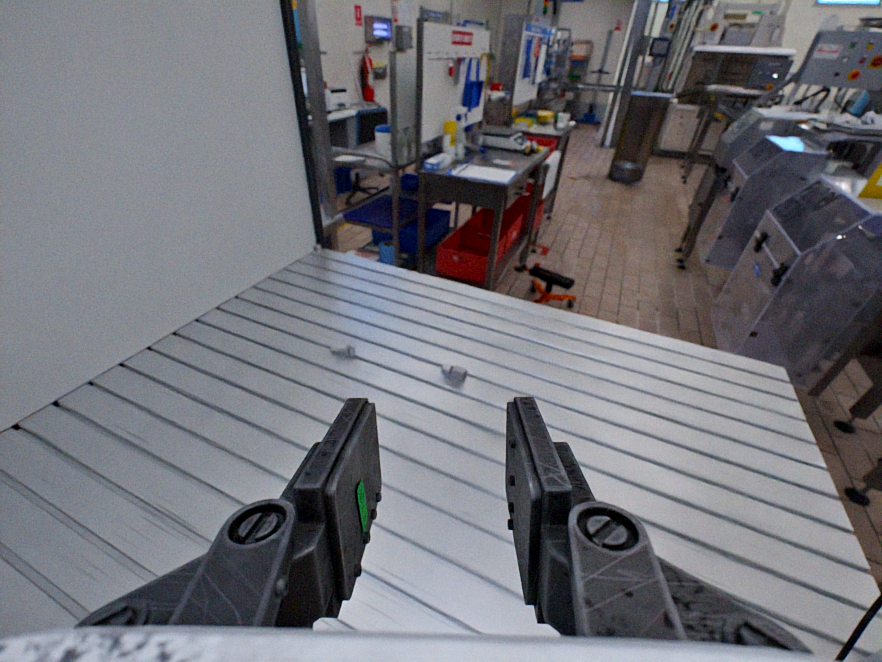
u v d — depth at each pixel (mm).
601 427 700
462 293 1055
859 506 1555
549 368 823
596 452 656
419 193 2037
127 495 571
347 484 81
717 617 54
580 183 5162
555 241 3563
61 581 469
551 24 8491
